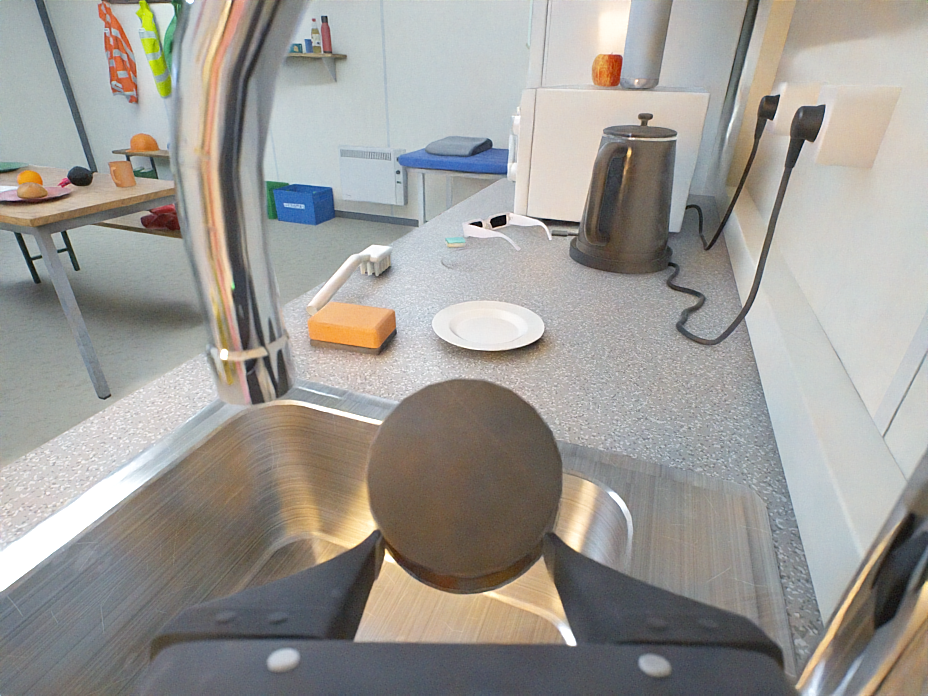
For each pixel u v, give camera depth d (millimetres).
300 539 579
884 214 466
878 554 120
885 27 554
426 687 94
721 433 487
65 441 462
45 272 3337
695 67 1561
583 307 742
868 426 401
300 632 117
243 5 106
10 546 357
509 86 3681
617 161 818
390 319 627
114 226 2691
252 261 145
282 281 3269
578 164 1059
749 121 1199
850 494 336
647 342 649
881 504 329
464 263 903
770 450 467
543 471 183
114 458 443
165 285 3177
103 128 5208
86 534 373
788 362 492
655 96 958
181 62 116
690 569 351
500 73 3664
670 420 504
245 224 139
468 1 3534
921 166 417
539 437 189
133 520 407
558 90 1012
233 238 139
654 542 370
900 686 121
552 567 183
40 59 4860
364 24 3847
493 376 571
